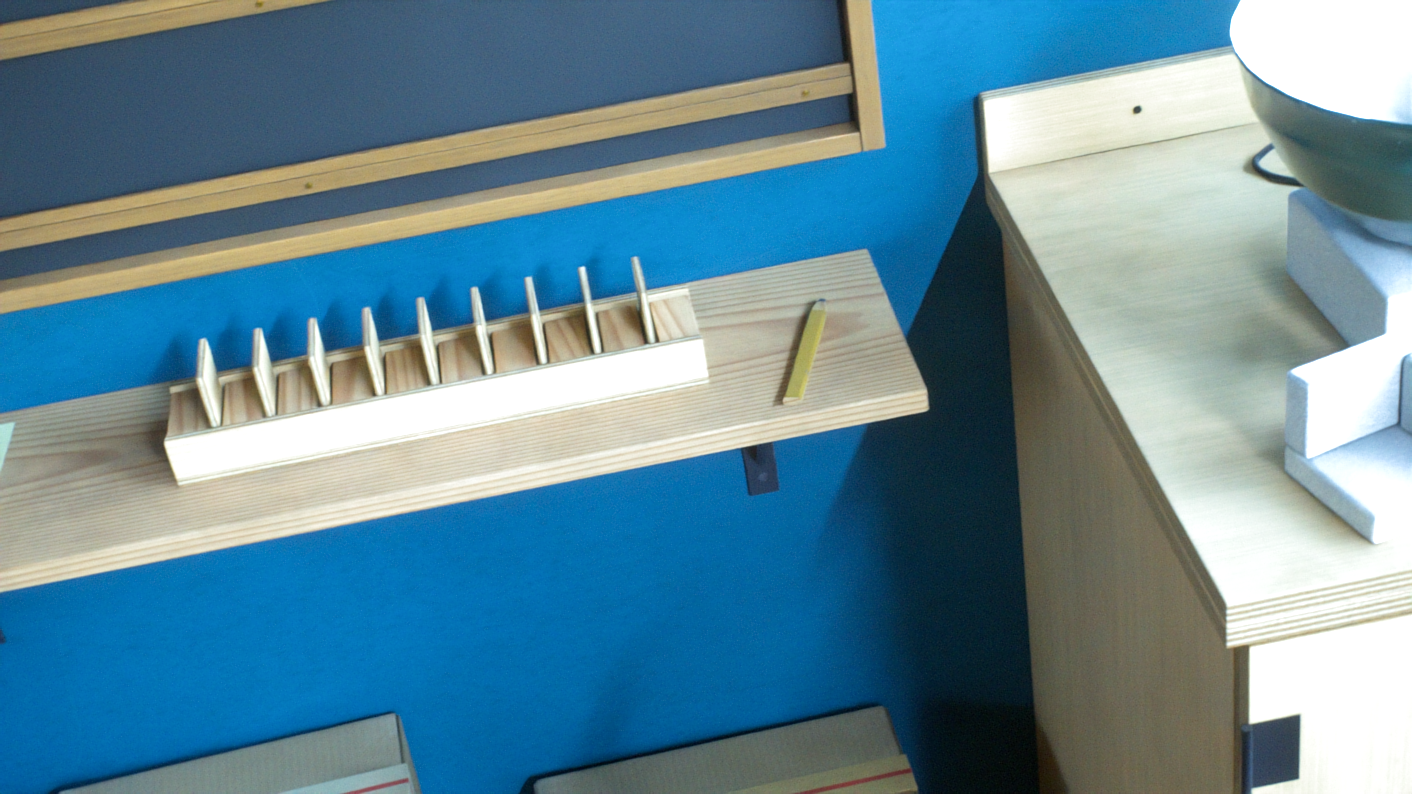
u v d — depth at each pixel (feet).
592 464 5.675
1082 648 6.395
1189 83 6.140
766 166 6.026
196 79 5.700
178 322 6.132
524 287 6.243
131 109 5.717
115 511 5.718
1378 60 5.440
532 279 6.233
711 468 6.691
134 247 5.934
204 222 5.926
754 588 6.973
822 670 7.207
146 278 5.917
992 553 7.048
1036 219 5.962
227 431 5.698
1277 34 5.318
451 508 6.622
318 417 5.718
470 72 5.808
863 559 6.978
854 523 6.893
